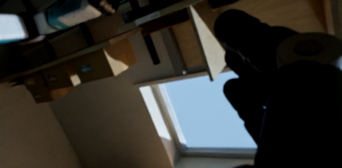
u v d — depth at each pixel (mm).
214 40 709
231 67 117
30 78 1242
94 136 1579
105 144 1556
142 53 1078
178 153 1388
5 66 1493
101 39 1164
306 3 668
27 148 1531
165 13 629
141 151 1399
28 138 1546
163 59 1036
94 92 1373
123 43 964
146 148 1364
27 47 1462
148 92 1234
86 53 922
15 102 1511
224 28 78
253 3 734
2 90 1459
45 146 1631
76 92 1461
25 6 1278
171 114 1313
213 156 1280
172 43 904
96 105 1418
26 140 1533
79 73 998
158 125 1265
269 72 61
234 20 75
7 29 656
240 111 117
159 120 1279
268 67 60
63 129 1747
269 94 52
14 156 1461
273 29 63
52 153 1665
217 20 82
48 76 1129
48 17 744
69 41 1287
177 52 921
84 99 1452
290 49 55
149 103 1228
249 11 750
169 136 1336
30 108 1584
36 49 1424
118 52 932
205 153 1299
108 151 1576
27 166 1515
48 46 1338
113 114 1376
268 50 60
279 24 724
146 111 1230
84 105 1480
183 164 1329
